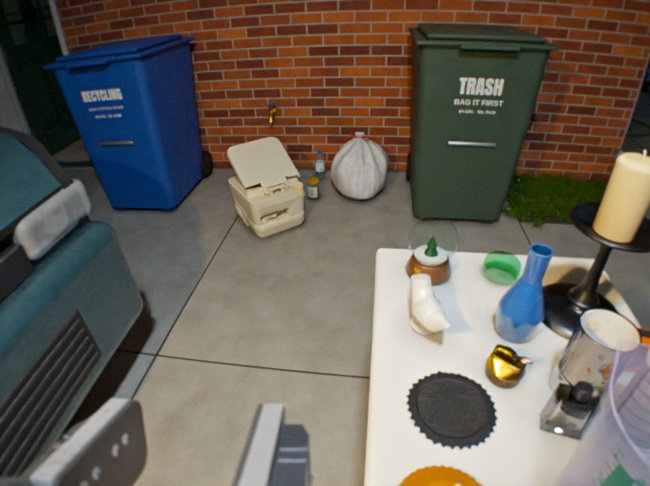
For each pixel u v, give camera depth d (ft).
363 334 5.219
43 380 2.984
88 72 6.405
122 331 4.145
